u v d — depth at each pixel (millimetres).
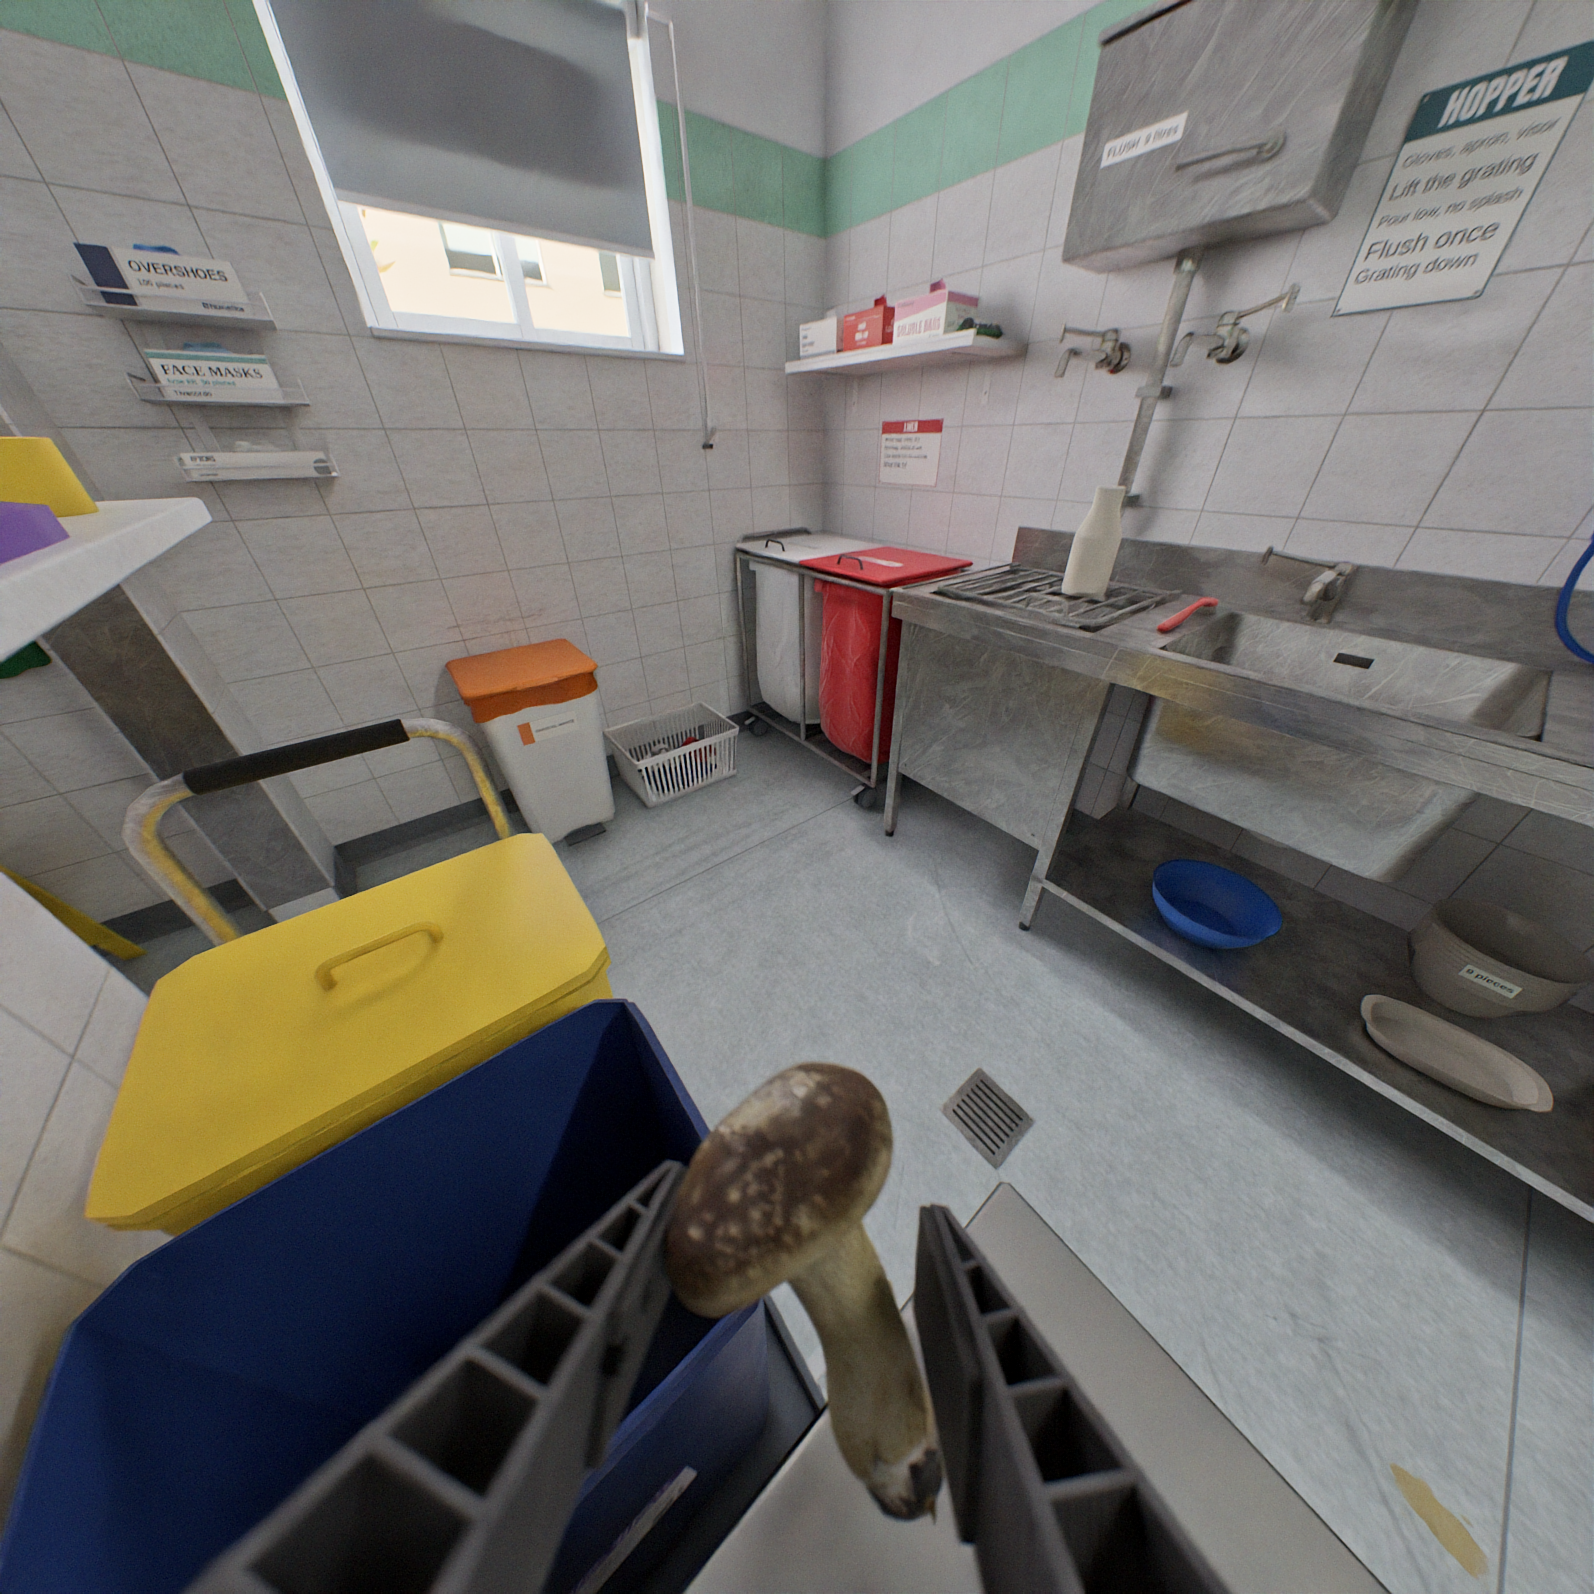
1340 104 874
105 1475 329
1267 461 1219
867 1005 1368
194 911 604
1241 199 993
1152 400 1301
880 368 1837
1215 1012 1343
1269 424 1196
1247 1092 1179
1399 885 1291
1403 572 1102
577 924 623
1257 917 1250
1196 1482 212
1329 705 838
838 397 2132
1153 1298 898
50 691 1270
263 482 1340
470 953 589
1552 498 947
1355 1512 718
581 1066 572
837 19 1643
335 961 544
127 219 1078
